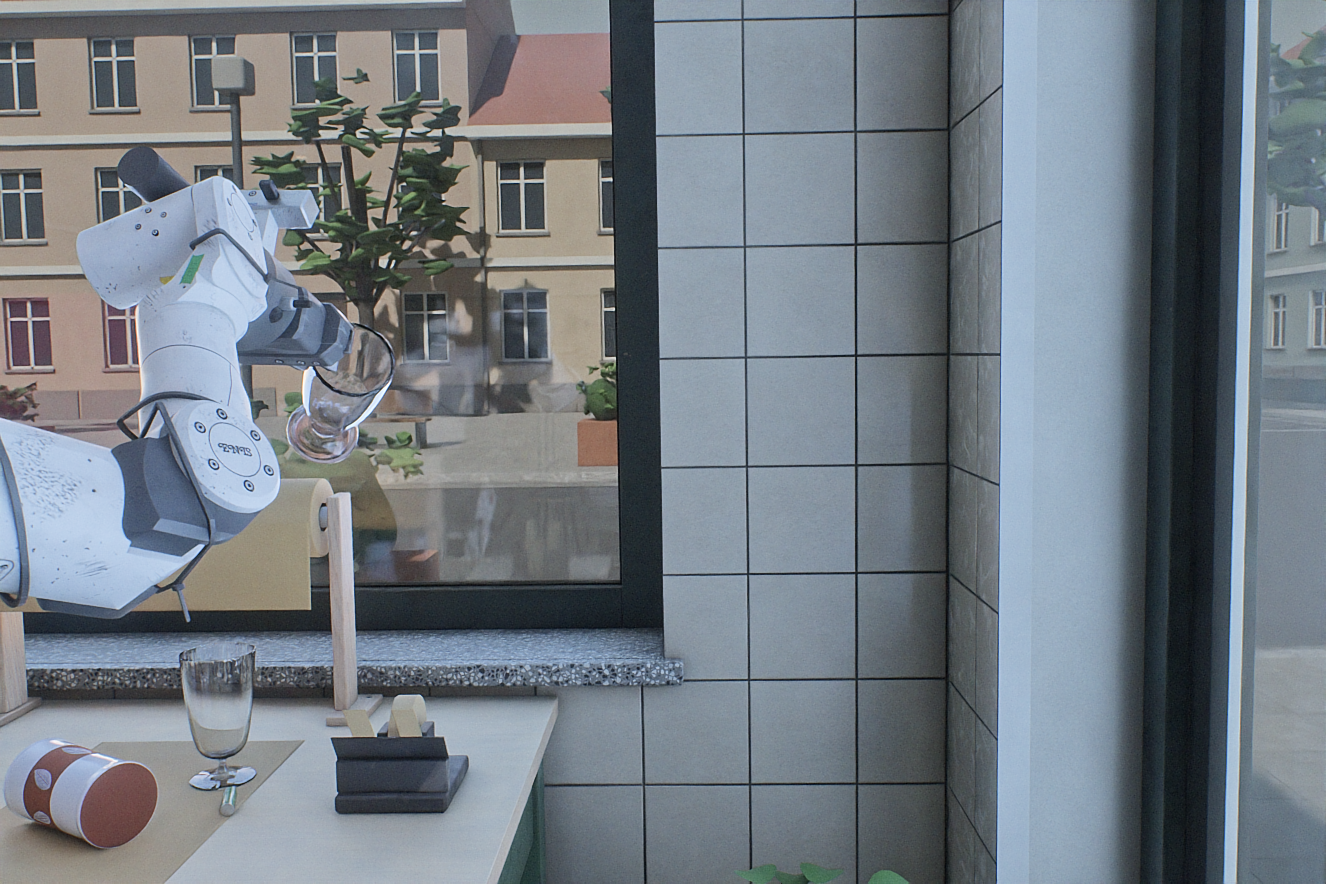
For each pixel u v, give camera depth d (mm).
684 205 1530
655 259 1705
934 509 1554
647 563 1742
